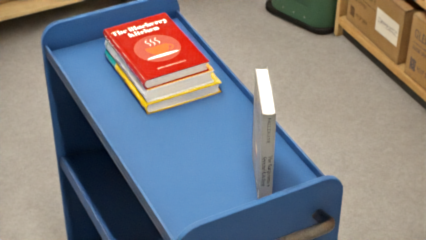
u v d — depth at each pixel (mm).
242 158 2059
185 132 2128
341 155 3484
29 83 3827
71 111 2516
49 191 3330
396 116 3666
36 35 4099
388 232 3178
